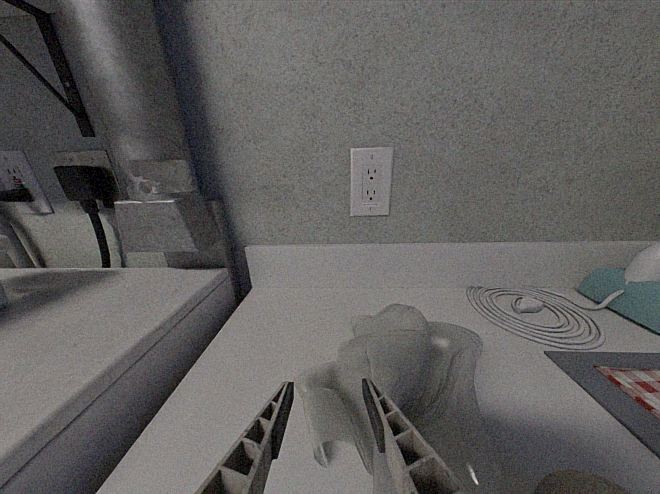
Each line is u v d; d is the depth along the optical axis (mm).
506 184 393
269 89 358
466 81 341
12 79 372
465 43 324
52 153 410
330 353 300
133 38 273
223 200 430
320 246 436
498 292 421
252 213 436
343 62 340
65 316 295
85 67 273
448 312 376
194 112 376
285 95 360
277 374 271
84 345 243
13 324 282
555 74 332
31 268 459
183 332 314
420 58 333
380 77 345
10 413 175
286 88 356
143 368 251
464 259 427
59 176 392
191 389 256
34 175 428
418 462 53
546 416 217
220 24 331
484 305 384
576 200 396
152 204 328
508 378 257
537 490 140
